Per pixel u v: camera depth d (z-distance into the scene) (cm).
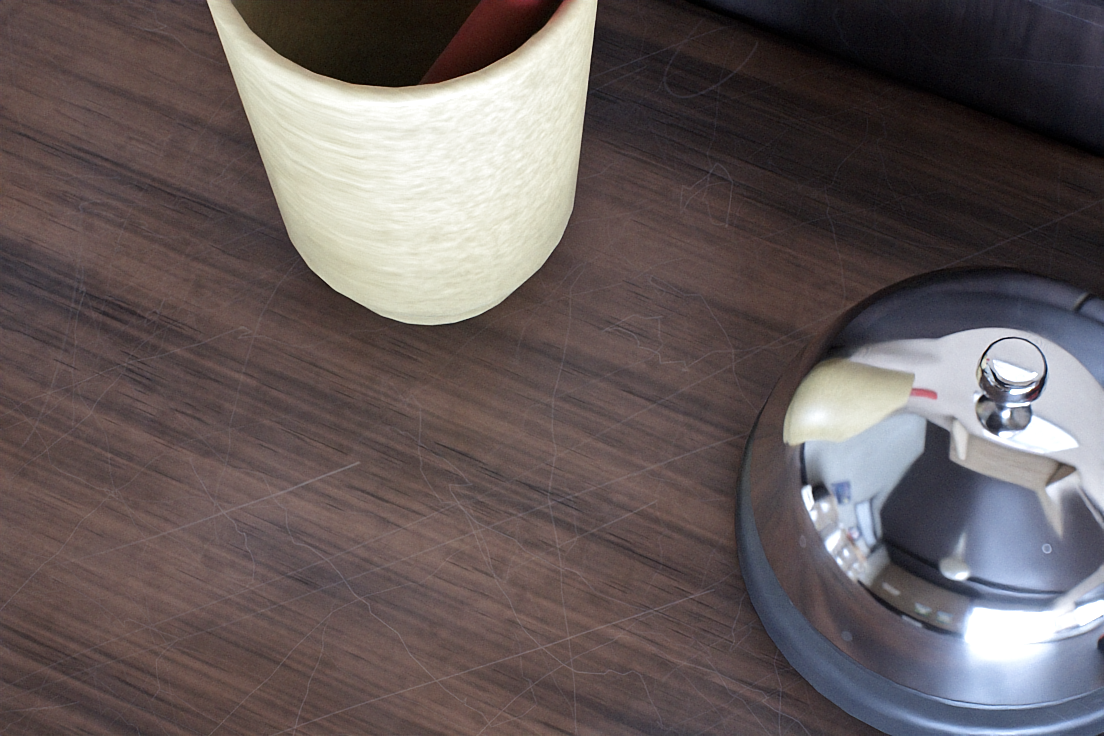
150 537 53.9
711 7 59.6
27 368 55.6
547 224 53.3
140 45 59.1
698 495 54.0
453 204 50.5
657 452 54.5
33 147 58.0
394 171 49.3
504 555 53.5
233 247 56.8
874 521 49.2
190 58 58.9
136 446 54.8
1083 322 50.5
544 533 53.7
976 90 57.9
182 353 55.7
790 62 58.5
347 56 55.4
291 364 55.5
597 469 54.3
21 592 53.4
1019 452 48.7
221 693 52.4
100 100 58.5
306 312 56.1
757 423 53.3
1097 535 48.7
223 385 55.4
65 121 58.3
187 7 59.5
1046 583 48.6
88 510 54.2
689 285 56.1
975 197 56.9
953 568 48.7
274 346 55.7
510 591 53.2
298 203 52.0
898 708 50.6
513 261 53.4
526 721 52.0
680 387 55.1
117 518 54.1
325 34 54.5
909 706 50.6
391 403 55.1
